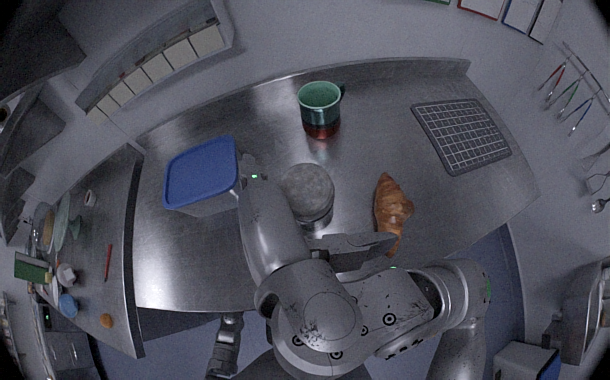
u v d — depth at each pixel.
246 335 0.998
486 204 0.309
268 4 0.280
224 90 0.457
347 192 0.366
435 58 0.431
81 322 0.267
